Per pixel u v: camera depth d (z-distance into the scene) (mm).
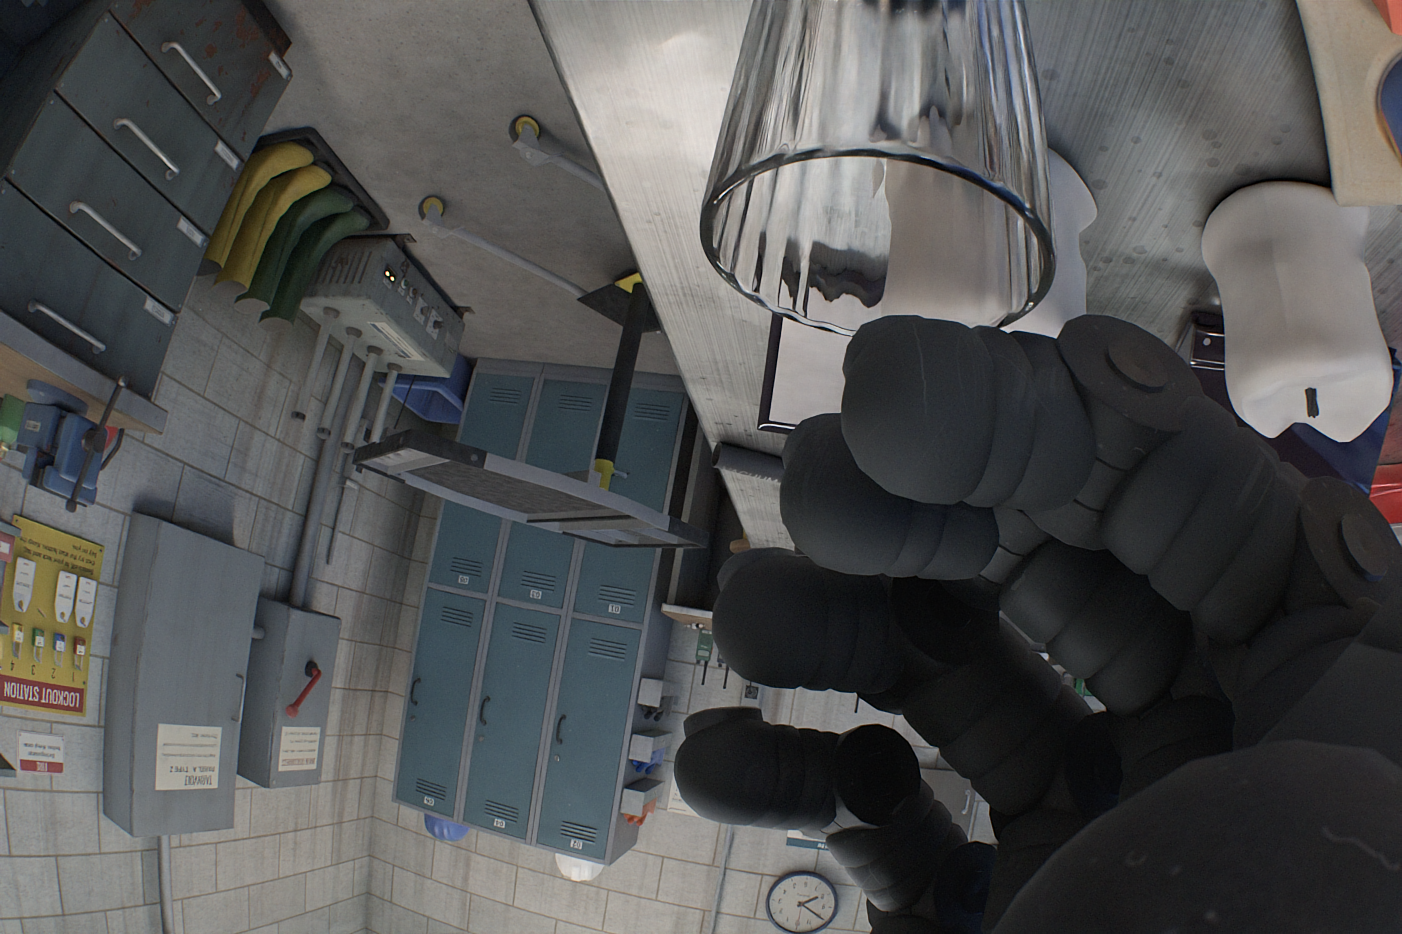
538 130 1544
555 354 2930
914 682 81
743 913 2812
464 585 2820
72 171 746
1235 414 296
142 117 869
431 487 1865
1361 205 164
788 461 77
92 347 897
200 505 1943
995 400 54
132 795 1426
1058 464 55
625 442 2894
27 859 1042
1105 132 207
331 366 2570
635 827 2880
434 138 1638
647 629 2709
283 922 2276
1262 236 197
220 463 2023
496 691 2705
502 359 3055
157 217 988
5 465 1128
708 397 520
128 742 1465
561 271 2261
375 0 1160
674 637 3142
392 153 1704
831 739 85
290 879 2370
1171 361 57
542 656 2722
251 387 2132
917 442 54
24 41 772
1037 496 57
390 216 2021
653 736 2673
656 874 2892
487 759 2642
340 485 2720
